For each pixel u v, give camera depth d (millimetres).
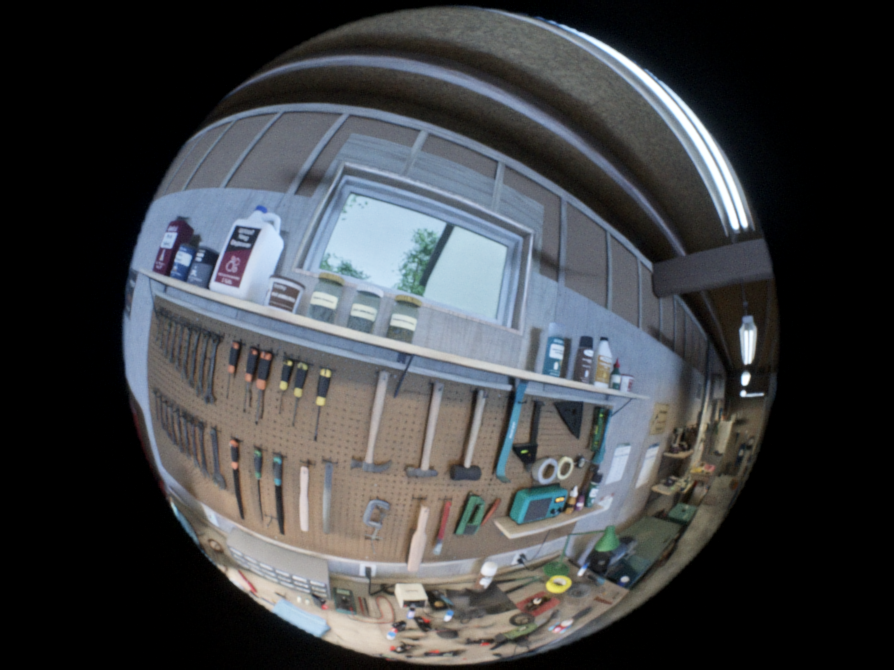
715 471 2336
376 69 669
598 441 1051
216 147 509
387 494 751
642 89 129
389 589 661
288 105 648
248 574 295
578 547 1133
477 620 500
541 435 983
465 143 969
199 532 254
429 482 807
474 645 298
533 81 667
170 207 409
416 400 812
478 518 817
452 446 845
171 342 476
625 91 456
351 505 702
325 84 711
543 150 1143
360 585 632
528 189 1096
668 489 1318
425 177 890
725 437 2931
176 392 472
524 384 888
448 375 848
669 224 1146
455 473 759
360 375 754
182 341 506
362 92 841
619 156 940
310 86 689
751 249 490
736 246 670
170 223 347
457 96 877
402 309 836
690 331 1906
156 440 337
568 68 494
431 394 830
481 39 441
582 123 834
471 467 796
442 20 291
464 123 1049
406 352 660
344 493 700
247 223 485
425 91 856
